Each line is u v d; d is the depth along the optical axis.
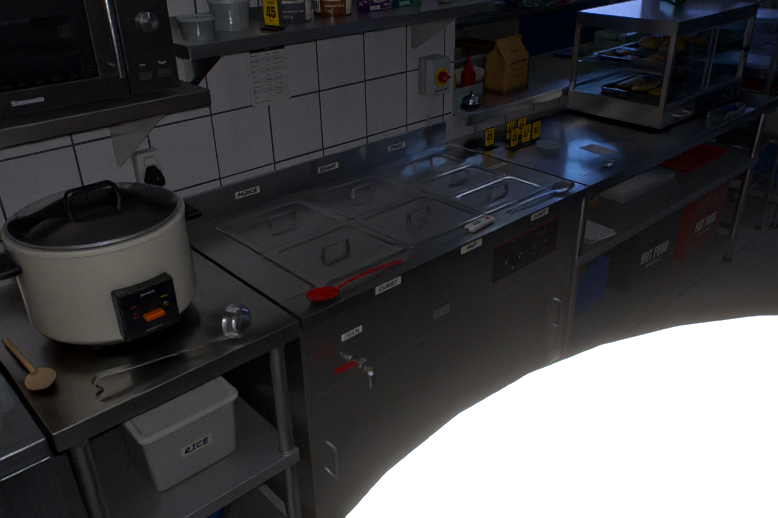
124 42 1.375
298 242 1.945
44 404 1.334
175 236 1.482
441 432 0.117
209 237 1.997
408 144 2.604
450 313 2.039
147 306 1.429
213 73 1.979
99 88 1.372
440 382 2.137
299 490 1.953
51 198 1.549
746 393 0.146
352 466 1.968
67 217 1.427
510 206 2.169
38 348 1.504
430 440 0.116
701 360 0.145
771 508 0.145
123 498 1.638
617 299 3.111
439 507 0.114
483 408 0.124
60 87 1.321
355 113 2.398
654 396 0.141
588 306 3.015
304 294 1.697
